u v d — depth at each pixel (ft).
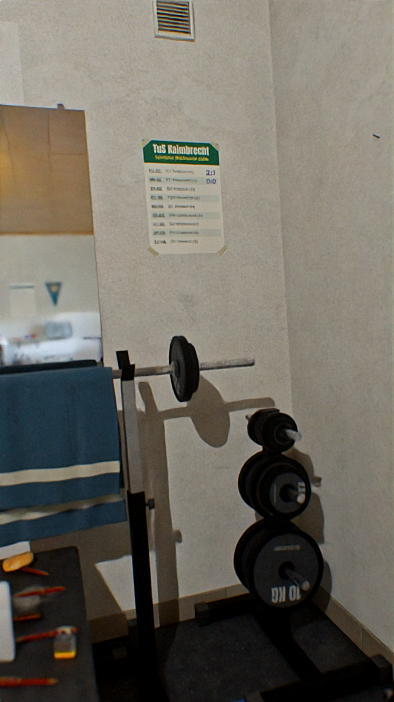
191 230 6.072
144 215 5.893
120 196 5.800
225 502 6.306
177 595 6.141
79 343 5.680
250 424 5.411
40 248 5.524
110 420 4.844
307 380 6.114
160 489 6.039
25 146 5.448
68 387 4.721
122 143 5.791
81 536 5.762
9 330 5.446
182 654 5.485
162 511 6.054
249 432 5.421
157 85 5.901
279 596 5.201
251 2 6.241
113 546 5.880
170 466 6.071
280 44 6.097
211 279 6.172
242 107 6.240
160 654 5.511
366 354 4.930
